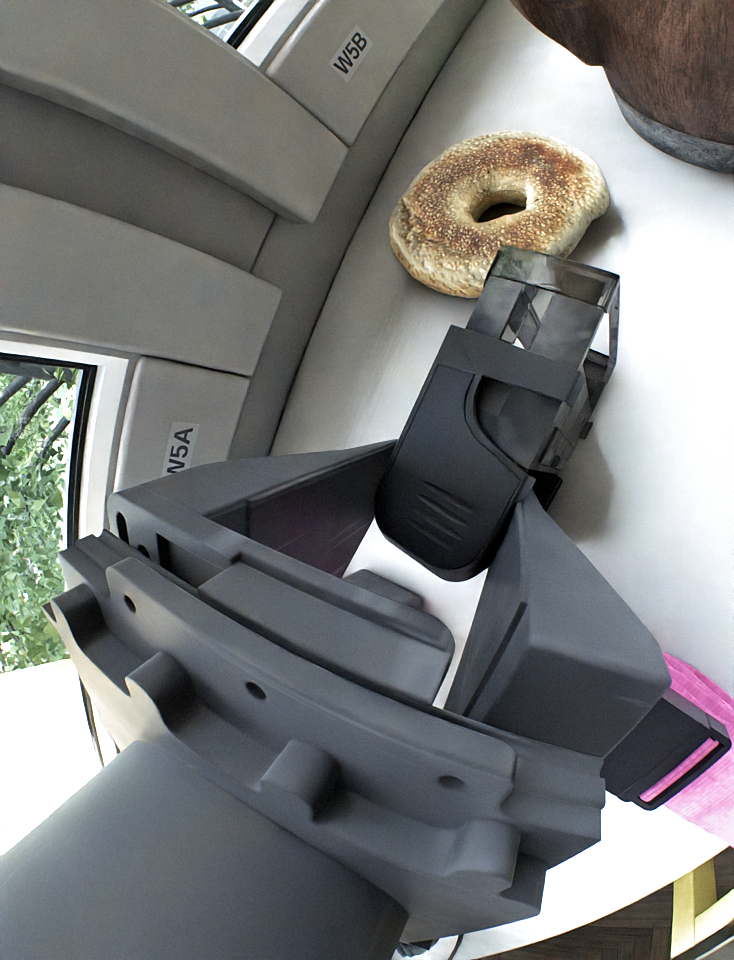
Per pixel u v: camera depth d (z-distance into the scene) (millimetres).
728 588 109
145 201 112
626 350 129
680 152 93
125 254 107
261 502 62
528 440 84
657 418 124
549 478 149
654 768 92
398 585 196
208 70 79
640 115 89
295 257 188
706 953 77
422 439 96
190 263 130
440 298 175
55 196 83
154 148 99
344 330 211
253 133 111
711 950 76
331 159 145
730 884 493
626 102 89
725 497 110
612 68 73
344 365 211
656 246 115
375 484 108
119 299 115
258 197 141
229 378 179
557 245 122
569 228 117
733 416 107
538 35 117
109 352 127
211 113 93
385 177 189
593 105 114
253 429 234
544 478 150
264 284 164
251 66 88
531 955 835
